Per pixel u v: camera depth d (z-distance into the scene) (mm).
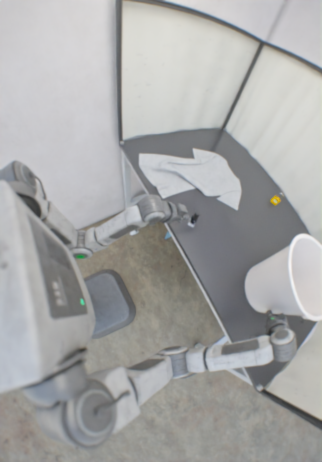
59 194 957
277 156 795
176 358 377
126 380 223
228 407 968
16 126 452
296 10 267
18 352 107
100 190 1154
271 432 834
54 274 217
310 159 608
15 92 341
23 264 144
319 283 414
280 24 351
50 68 341
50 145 638
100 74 457
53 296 185
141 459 708
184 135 915
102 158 904
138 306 1267
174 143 865
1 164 540
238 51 483
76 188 1002
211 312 1311
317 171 592
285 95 533
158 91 625
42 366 113
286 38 379
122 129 732
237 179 814
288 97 525
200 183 738
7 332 112
